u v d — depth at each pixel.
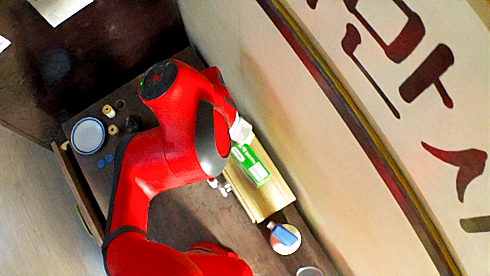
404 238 0.439
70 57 0.954
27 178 1.907
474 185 0.225
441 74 0.204
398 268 0.519
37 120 1.101
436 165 0.262
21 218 1.853
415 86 0.237
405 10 0.203
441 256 0.312
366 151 0.355
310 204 0.886
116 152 0.584
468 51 0.172
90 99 1.195
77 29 0.878
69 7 0.795
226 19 0.654
